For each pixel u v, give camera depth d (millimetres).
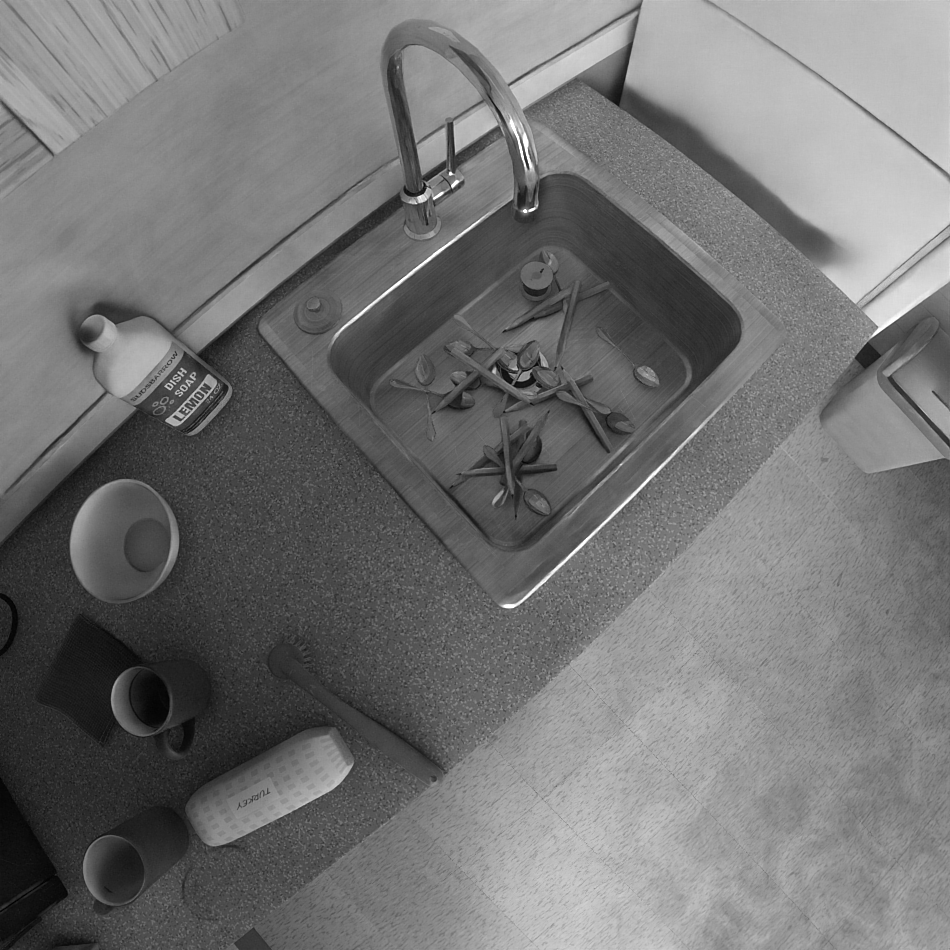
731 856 1319
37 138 125
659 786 1380
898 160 583
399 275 731
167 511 607
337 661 628
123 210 477
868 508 1513
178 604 651
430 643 628
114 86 128
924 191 583
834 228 737
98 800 599
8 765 612
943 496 1505
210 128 476
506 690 612
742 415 668
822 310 696
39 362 531
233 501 676
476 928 1314
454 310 889
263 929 1334
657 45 741
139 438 702
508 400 866
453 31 380
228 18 135
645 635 1475
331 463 681
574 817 1374
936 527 1485
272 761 556
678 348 867
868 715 1379
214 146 496
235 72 446
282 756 555
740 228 729
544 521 821
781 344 687
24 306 470
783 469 1555
